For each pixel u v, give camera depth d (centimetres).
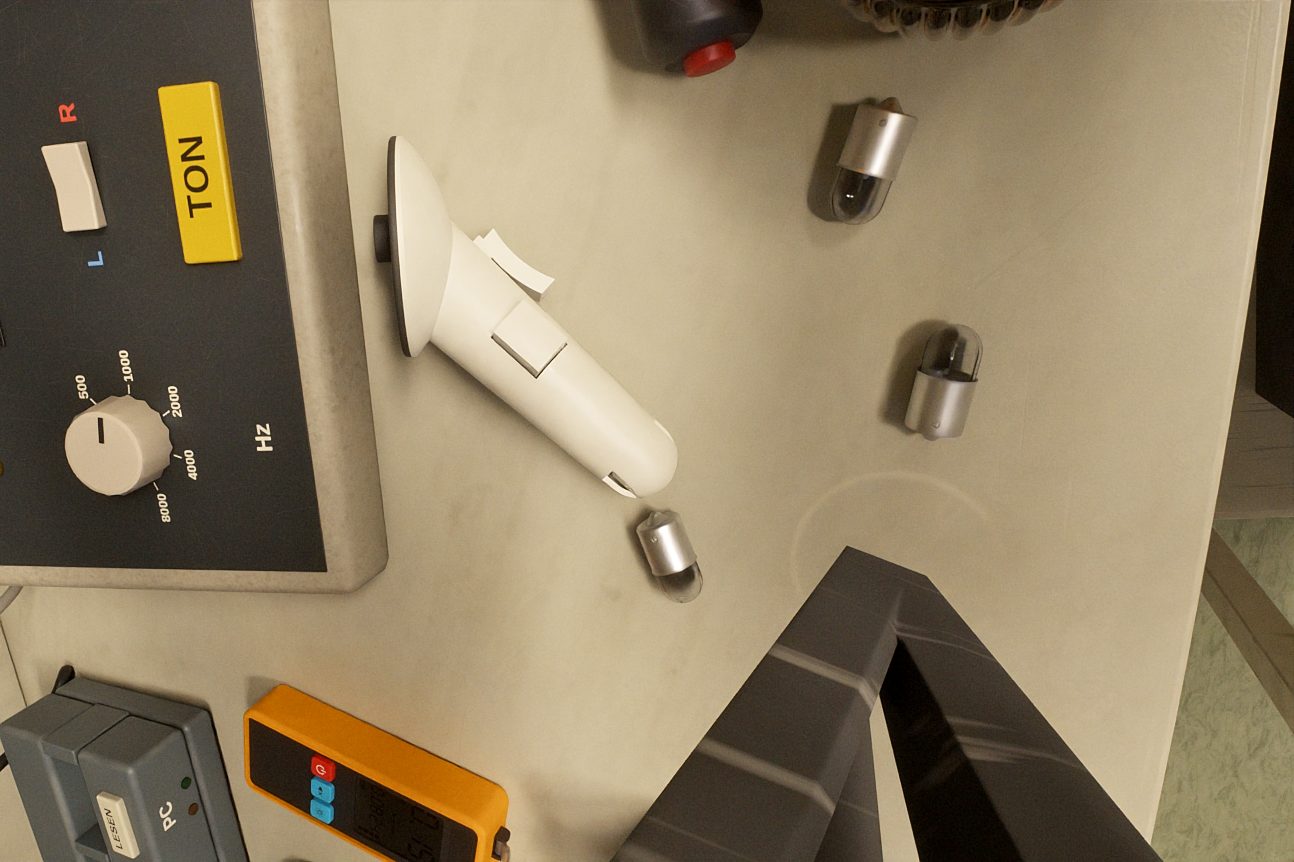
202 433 29.8
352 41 28.0
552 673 32.4
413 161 23.9
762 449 26.0
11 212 28.3
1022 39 19.8
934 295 22.5
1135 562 22.2
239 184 26.7
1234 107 18.4
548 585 31.2
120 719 42.1
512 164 26.8
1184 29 18.4
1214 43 18.2
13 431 31.1
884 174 20.9
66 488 31.5
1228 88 18.3
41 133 27.2
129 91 26.3
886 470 24.5
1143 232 19.9
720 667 29.0
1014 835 5.9
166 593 42.0
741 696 6.0
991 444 23.0
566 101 25.4
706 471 27.1
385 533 32.7
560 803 34.3
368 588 35.5
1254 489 79.9
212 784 42.5
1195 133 18.9
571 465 29.2
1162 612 22.2
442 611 34.0
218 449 29.9
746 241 24.3
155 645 43.8
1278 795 99.7
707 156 24.1
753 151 23.5
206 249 27.1
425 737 36.7
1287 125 65.1
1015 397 22.3
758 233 24.1
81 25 25.9
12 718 43.1
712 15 20.1
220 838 43.1
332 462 29.5
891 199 22.3
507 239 27.7
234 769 44.1
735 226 24.3
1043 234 20.9
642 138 24.7
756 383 25.5
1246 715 98.8
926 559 24.7
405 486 32.9
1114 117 19.5
